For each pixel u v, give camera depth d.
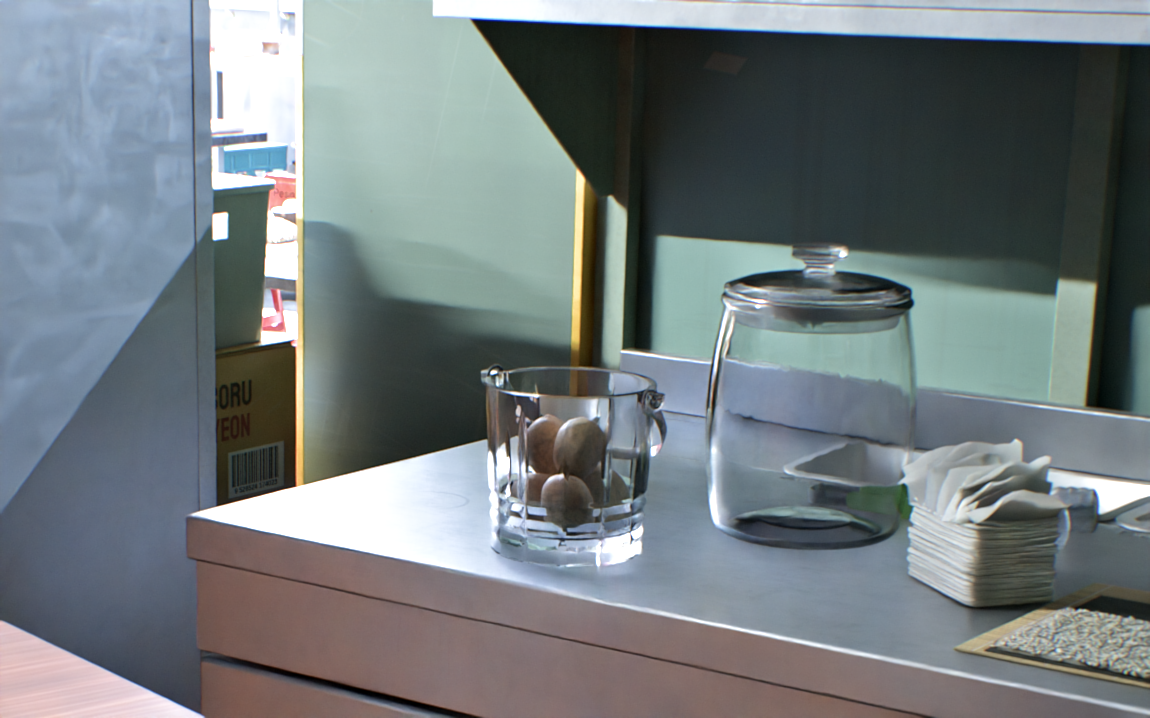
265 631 2.217
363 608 2.144
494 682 2.076
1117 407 2.537
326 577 2.146
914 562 2.052
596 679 2.013
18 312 2.232
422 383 2.989
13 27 2.174
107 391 2.335
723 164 2.746
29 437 2.267
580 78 2.716
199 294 2.409
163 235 2.359
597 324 2.851
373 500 2.296
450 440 2.981
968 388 2.627
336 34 2.963
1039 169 2.536
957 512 1.979
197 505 2.459
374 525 2.203
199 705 2.511
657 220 2.809
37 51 2.200
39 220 2.234
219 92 9.001
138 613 2.418
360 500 2.295
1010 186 2.558
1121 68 2.450
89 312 2.300
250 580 2.216
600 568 2.072
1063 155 2.519
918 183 2.616
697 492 2.348
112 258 2.312
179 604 2.462
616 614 1.974
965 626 1.921
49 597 2.321
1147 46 2.450
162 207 2.352
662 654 1.956
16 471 2.262
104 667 2.394
